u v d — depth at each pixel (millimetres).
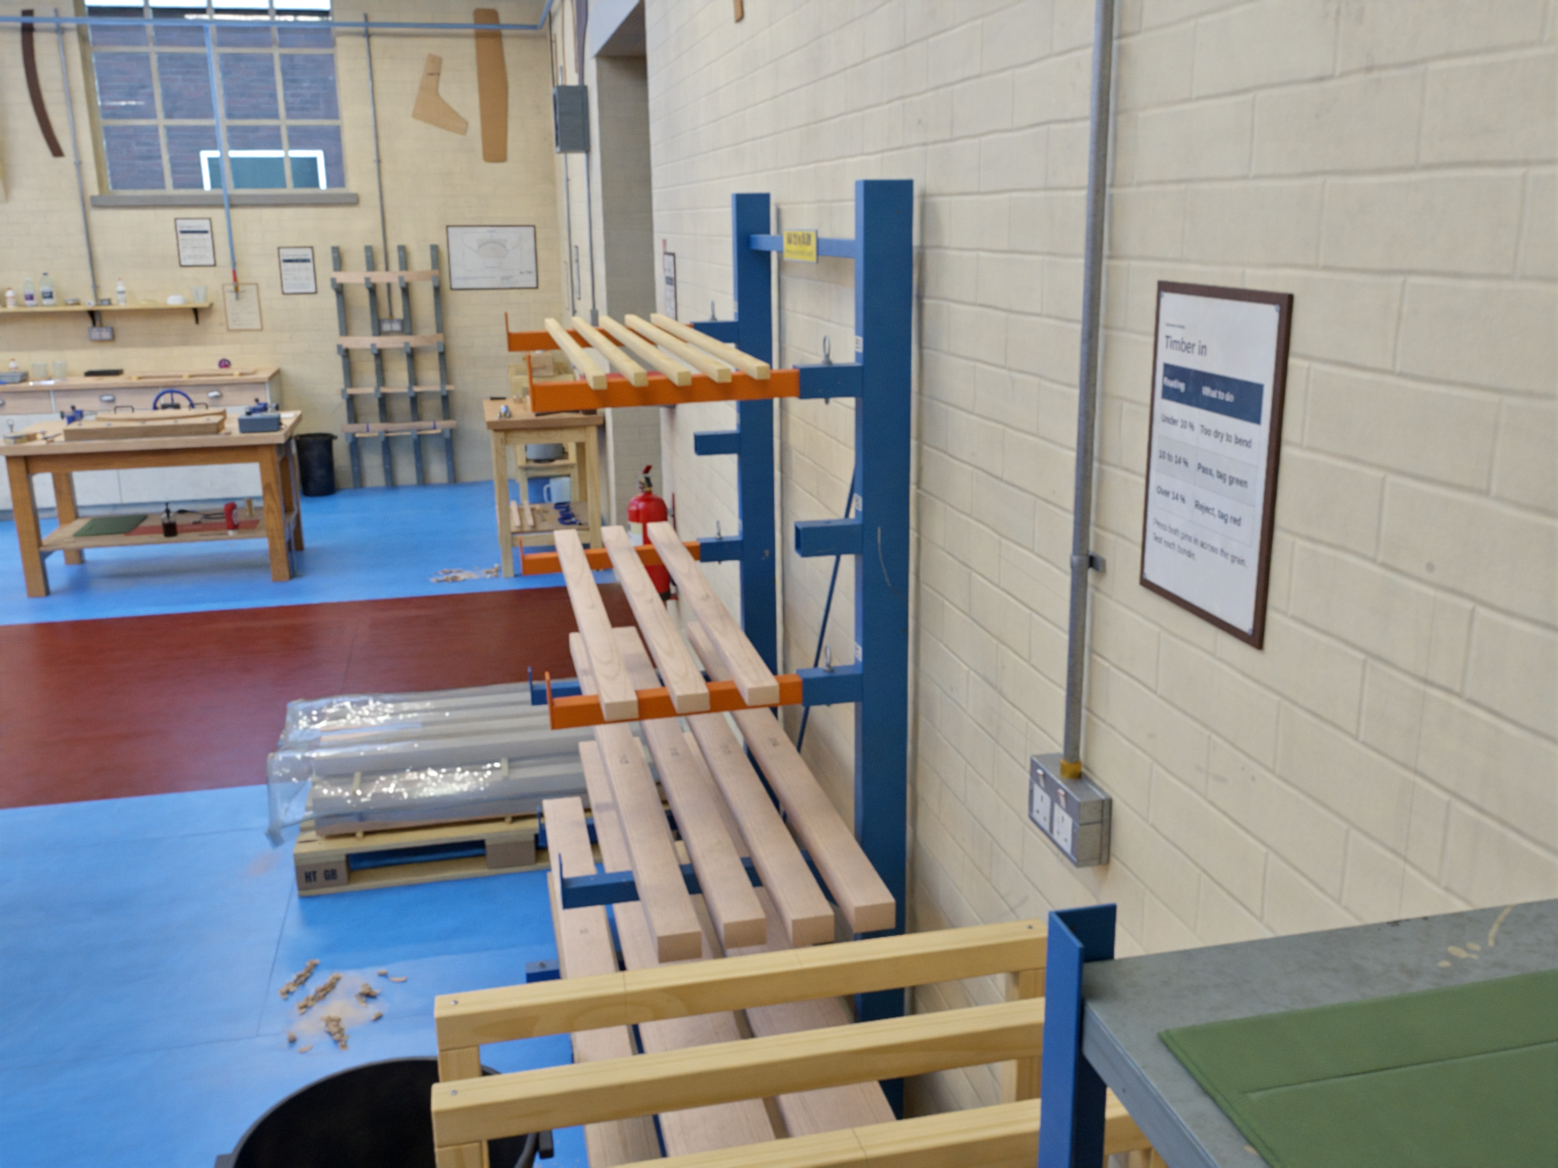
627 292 6834
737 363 2143
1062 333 1634
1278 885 1261
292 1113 1999
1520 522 937
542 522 7576
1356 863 1144
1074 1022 682
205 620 6642
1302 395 1172
